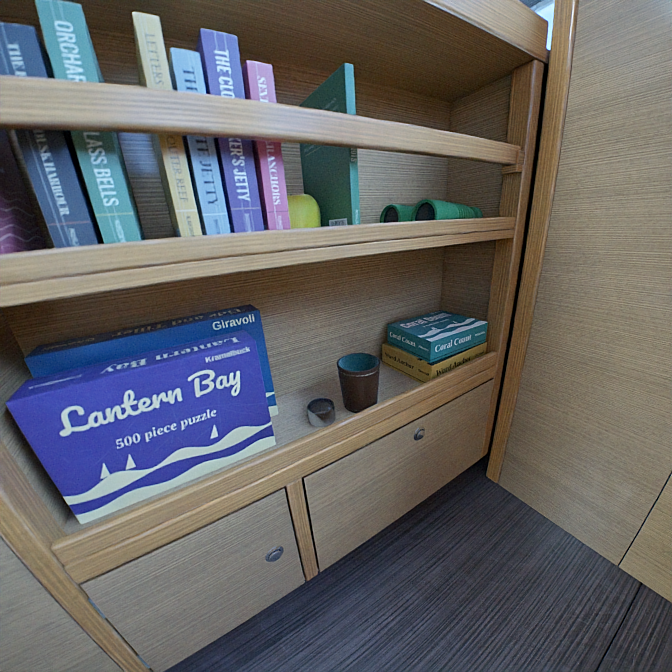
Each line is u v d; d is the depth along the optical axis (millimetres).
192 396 331
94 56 225
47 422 262
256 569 395
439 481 609
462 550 565
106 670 317
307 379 560
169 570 320
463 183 575
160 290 387
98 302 353
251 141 291
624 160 375
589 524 532
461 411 570
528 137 443
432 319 613
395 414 463
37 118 178
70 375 289
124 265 225
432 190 591
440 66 422
